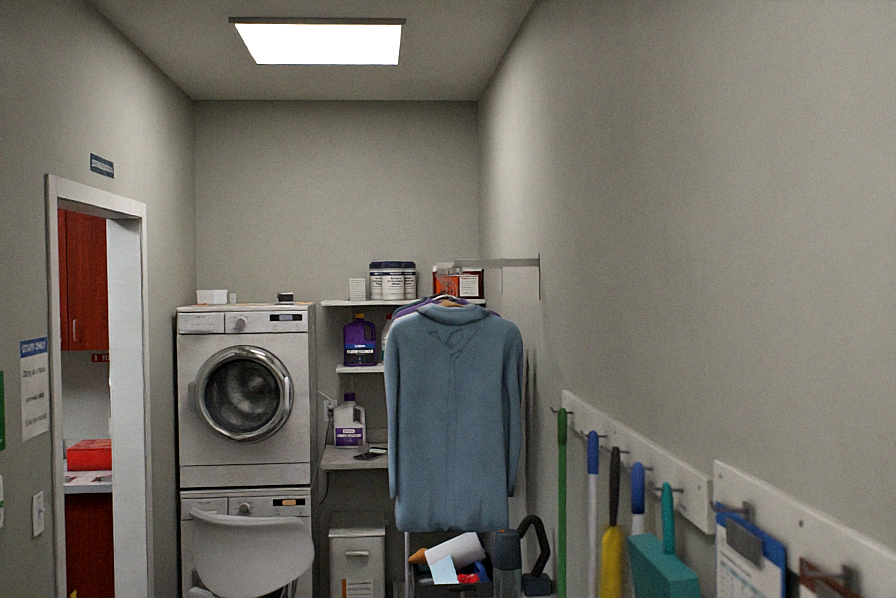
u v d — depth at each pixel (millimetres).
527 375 3236
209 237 4607
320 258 4652
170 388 3998
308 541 2146
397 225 4676
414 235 4684
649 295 1766
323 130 4635
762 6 1233
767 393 1234
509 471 3099
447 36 3421
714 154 1416
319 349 4665
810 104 1101
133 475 3539
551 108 2725
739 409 1331
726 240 1372
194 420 4041
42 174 2503
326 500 4690
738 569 1277
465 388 3106
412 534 4728
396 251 4680
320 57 3660
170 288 4025
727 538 1302
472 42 3514
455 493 3096
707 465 1465
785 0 1164
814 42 1089
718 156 1399
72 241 4237
